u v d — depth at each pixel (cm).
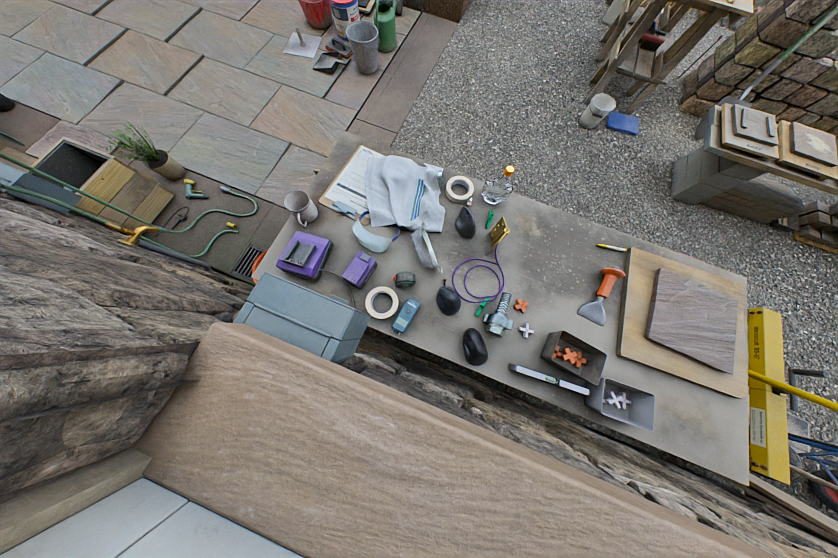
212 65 203.9
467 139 193.4
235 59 206.9
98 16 213.9
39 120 179.7
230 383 24.2
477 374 143.3
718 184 163.5
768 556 24.7
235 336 25.5
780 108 189.0
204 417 23.2
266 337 28.3
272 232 162.9
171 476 21.8
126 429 19.5
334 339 37.2
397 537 21.3
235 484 21.9
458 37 228.0
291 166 178.7
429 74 212.2
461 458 23.3
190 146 179.5
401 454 23.1
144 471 21.8
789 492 133.3
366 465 22.7
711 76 194.5
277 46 214.0
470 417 49.3
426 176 82.7
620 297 76.8
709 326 71.4
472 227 75.9
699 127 198.2
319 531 21.2
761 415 91.7
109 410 18.0
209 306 52.6
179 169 167.4
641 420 63.1
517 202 85.2
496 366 69.1
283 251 69.7
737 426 67.5
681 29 247.6
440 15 237.3
